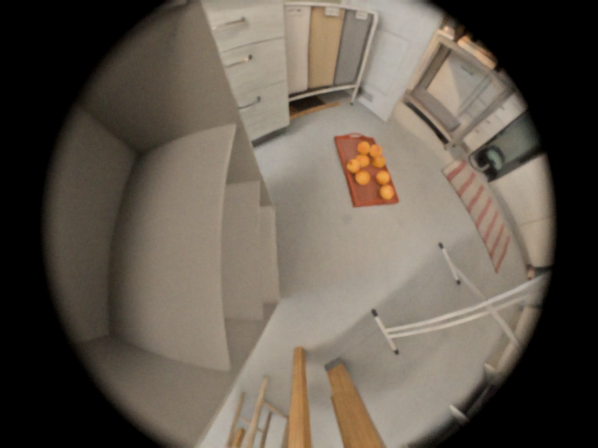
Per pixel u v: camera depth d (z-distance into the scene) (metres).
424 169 0.963
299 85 0.800
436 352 0.598
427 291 0.721
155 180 0.259
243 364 0.191
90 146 0.147
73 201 0.127
